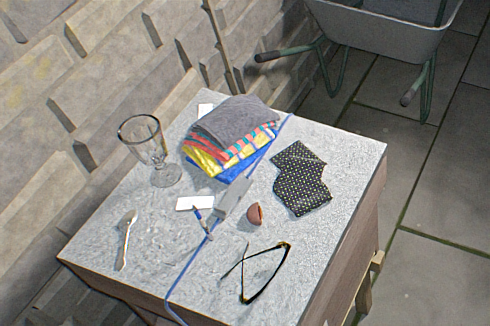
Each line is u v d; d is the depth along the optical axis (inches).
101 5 48.97
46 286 53.43
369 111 96.63
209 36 65.44
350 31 80.87
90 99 50.80
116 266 40.27
